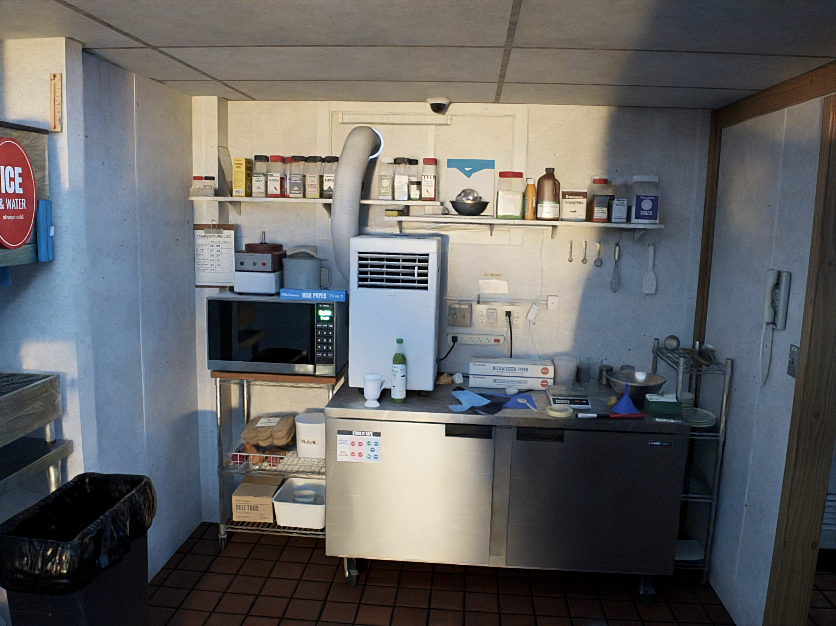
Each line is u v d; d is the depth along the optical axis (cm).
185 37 212.4
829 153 218.3
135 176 275.6
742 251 291.4
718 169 322.3
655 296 338.8
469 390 316.1
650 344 342.6
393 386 288.7
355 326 294.2
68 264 223.2
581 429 278.0
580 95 298.3
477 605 290.9
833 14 164.9
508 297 344.9
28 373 224.9
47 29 201.9
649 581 290.3
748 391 279.3
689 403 325.3
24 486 237.3
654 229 333.9
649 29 187.9
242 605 285.3
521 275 342.7
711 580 309.1
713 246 327.6
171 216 311.4
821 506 235.8
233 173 325.4
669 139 326.9
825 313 225.7
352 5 175.5
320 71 261.8
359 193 310.5
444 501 285.6
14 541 180.3
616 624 278.2
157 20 192.1
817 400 230.3
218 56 239.3
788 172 249.1
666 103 310.3
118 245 264.6
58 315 226.2
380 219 346.8
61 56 212.8
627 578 314.9
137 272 281.1
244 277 312.9
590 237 337.1
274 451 330.5
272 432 336.0
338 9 179.1
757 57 215.8
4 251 194.5
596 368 346.7
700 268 333.6
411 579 310.8
